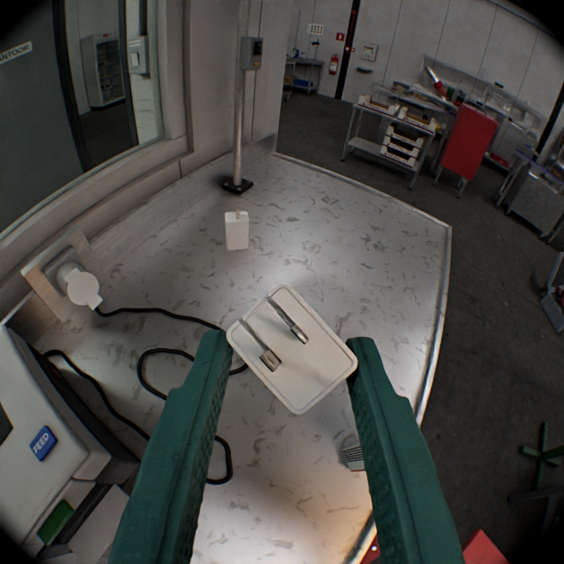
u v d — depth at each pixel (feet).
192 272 1.532
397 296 1.568
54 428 0.520
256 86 2.014
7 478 0.361
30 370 0.641
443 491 2.914
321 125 12.350
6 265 0.948
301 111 13.885
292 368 0.301
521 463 2.996
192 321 1.328
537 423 3.503
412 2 9.717
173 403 0.233
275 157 2.610
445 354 4.606
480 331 5.027
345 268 1.673
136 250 1.602
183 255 1.611
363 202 2.215
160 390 1.079
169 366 1.159
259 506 0.813
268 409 1.088
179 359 1.188
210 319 1.347
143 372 1.119
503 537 2.058
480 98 11.519
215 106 1.770
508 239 7.888
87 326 1.218
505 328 5.137
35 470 0.420
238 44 1.250
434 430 3.629
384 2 10.660
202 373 0.274
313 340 0.304
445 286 1.617
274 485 0.877
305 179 2.356
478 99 11.631
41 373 0.704
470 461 3.205
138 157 1.503
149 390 1.051
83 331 1.195
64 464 0.464
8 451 0.418
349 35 13.795
